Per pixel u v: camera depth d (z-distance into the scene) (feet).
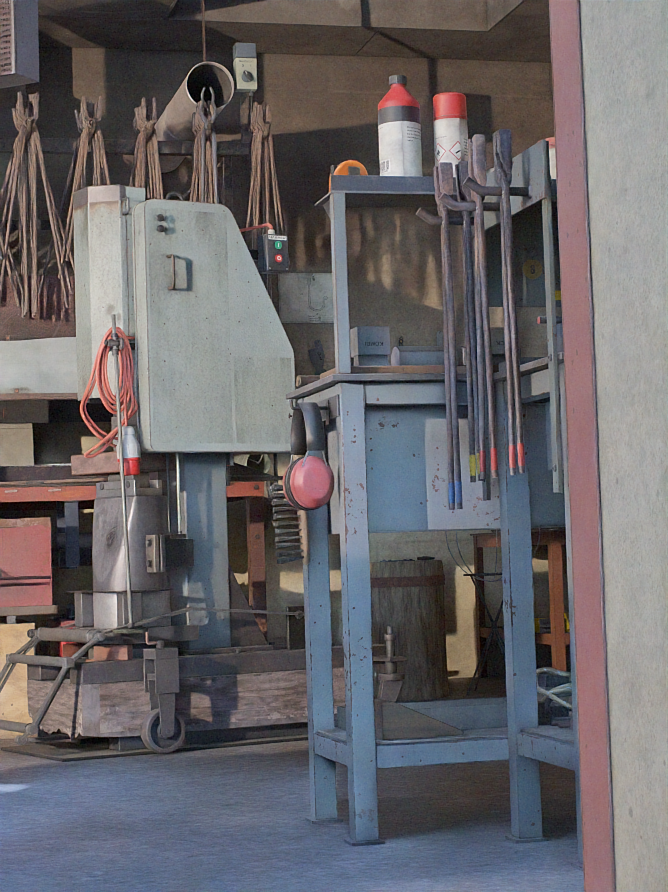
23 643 19.134
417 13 25.016
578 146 4.259
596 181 4.185
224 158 20.961
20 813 13.264
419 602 22.468
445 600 26.130
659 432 3.878
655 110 3.867
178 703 17.353
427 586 22.537
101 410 24.007
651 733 3.943
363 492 11.478
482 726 12.057
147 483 17.854
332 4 24.744
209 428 17.591
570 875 10.036
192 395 17.521
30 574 19.552
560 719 12.412
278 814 12.808
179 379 17.460
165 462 17.734
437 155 11.853
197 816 12.835
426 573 22.536
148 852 11.308
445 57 26.545
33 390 20.261
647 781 3.967
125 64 25.547
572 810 12.524
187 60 25.755
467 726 12.033
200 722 17.458
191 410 17.505
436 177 11.384
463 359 12.007
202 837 11.854
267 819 12.580
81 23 24.256
